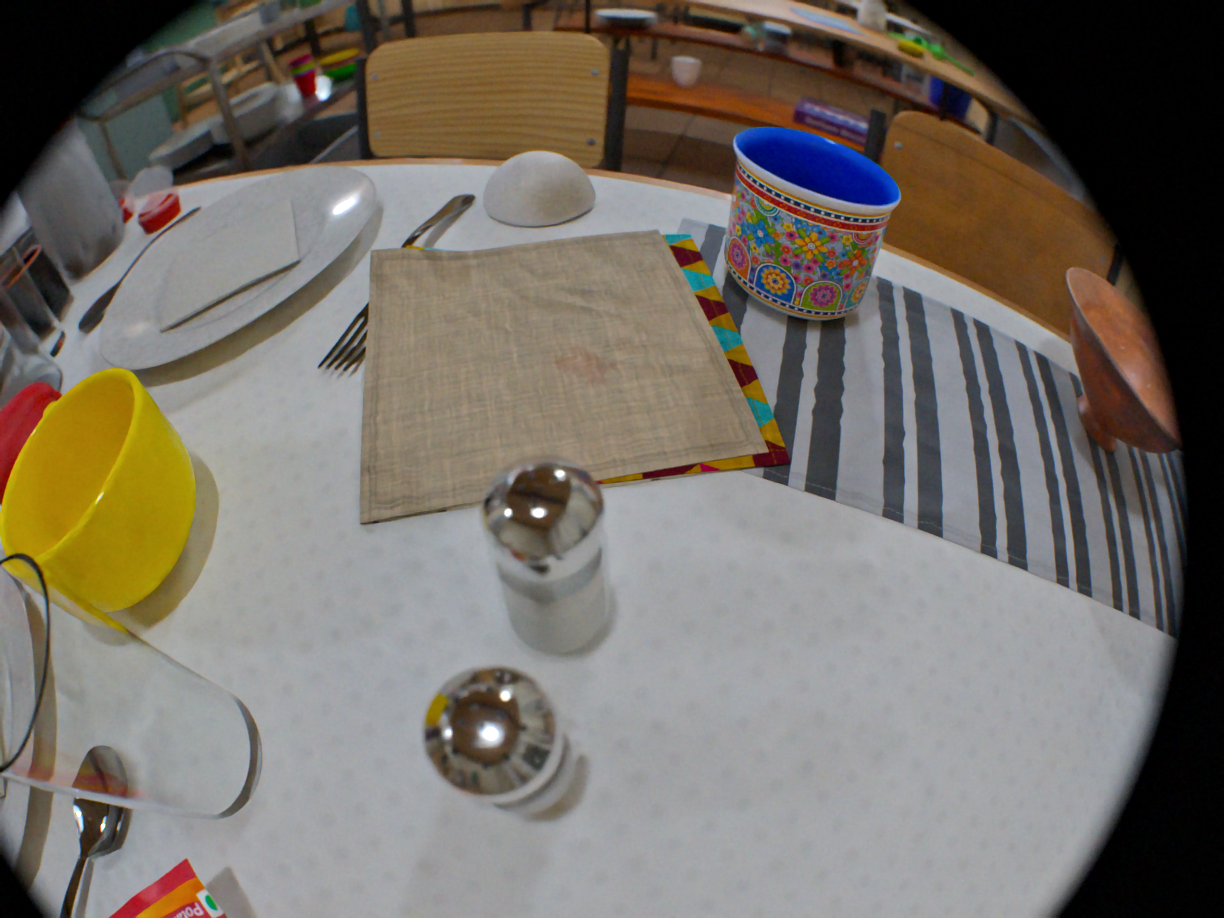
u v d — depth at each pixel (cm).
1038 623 20.4
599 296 30.9
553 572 15.6
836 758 19.2
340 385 29.5
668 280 31.3
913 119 36.1
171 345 31.2
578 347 29.0
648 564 23.6
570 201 34.3
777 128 25.6
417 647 22.5
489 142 57.4
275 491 26.5
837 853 17.4
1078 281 22.3
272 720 21.2
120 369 20.9
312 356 30.8
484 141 57.4
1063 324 42.1
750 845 18.0
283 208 38.7
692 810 18.9
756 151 26.3
